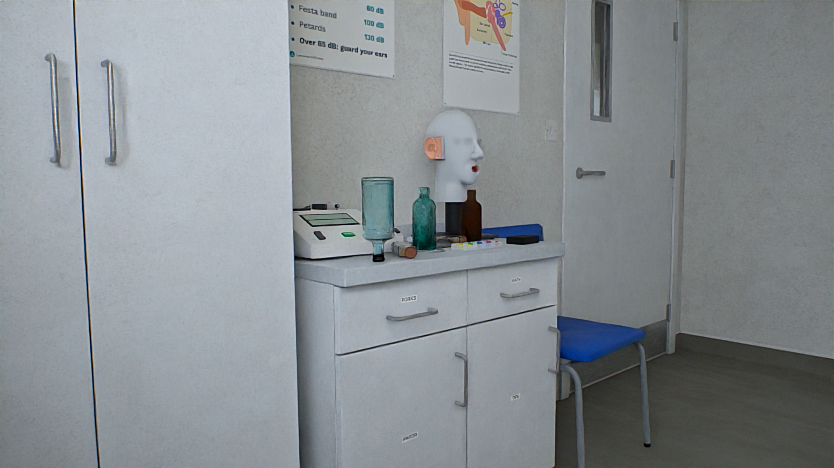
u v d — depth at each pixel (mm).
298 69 1760
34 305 961
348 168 1900
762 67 3150
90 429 1028
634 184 3101
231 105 1166
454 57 2174
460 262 1505
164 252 1096
